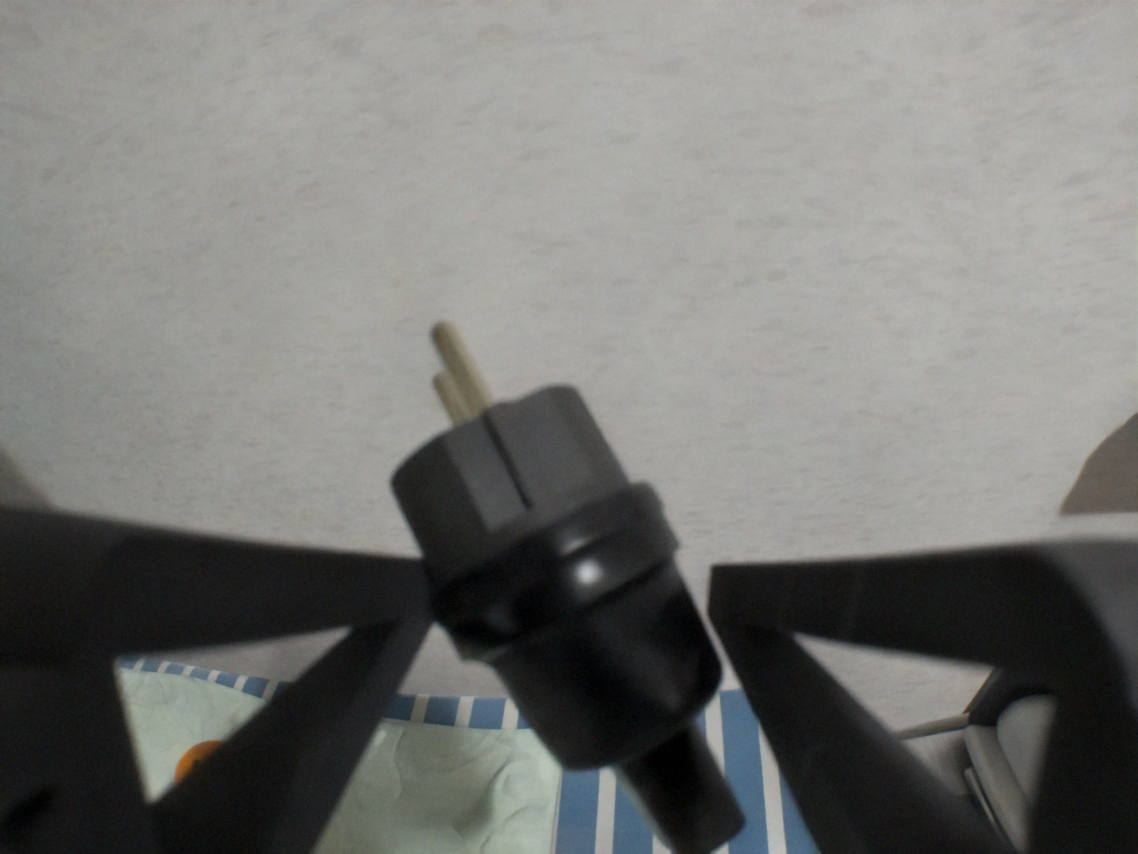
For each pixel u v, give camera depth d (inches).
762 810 10.00
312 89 8.75
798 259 10.01
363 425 13.26
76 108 8.91
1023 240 8.92
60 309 11.85
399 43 8.24
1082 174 8.09
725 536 14.38
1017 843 8.08
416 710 13.50
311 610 2.31
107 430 14.29
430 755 12.35
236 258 10.88
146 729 13.35
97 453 14.95
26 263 11.09
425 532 3.38
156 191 9.95
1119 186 8.16
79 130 9.15
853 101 8.06
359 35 8.15
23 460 15.68
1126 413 10.90
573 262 10.54
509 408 3.30
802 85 8.06
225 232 10.53
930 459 12.38
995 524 13.47
